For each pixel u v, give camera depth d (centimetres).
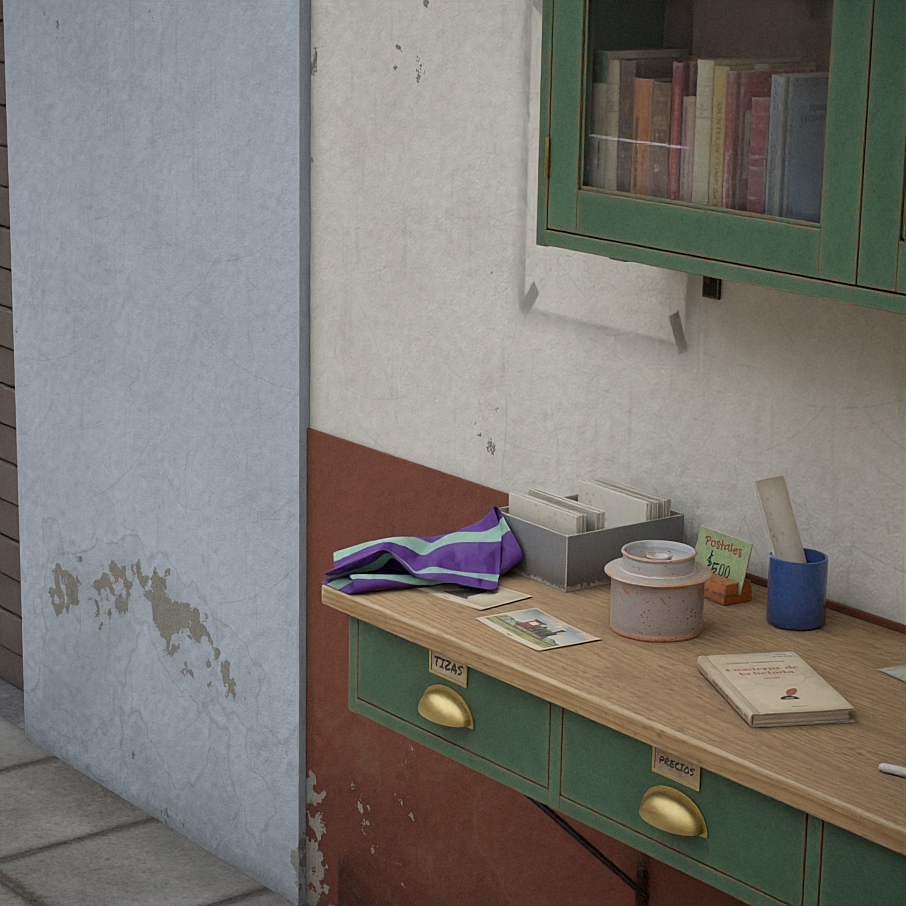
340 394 374.2
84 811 443.0
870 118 248.8
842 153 252.7
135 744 442.8
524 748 272.7
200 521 411.7
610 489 310.5
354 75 359.1
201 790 424.6
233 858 418.5
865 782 233.7
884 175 248.3
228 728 413.6
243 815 413.5
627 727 253.1
